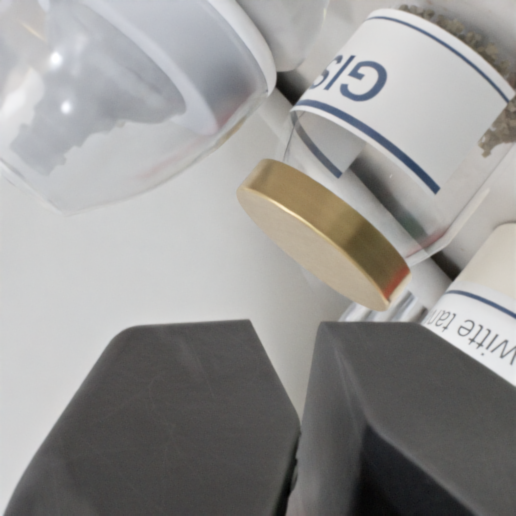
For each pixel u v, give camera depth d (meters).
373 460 0.135
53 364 0.528
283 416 0.133
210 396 0.136
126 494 0.119
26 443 0.530
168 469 0.123
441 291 0.619
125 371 0.140
